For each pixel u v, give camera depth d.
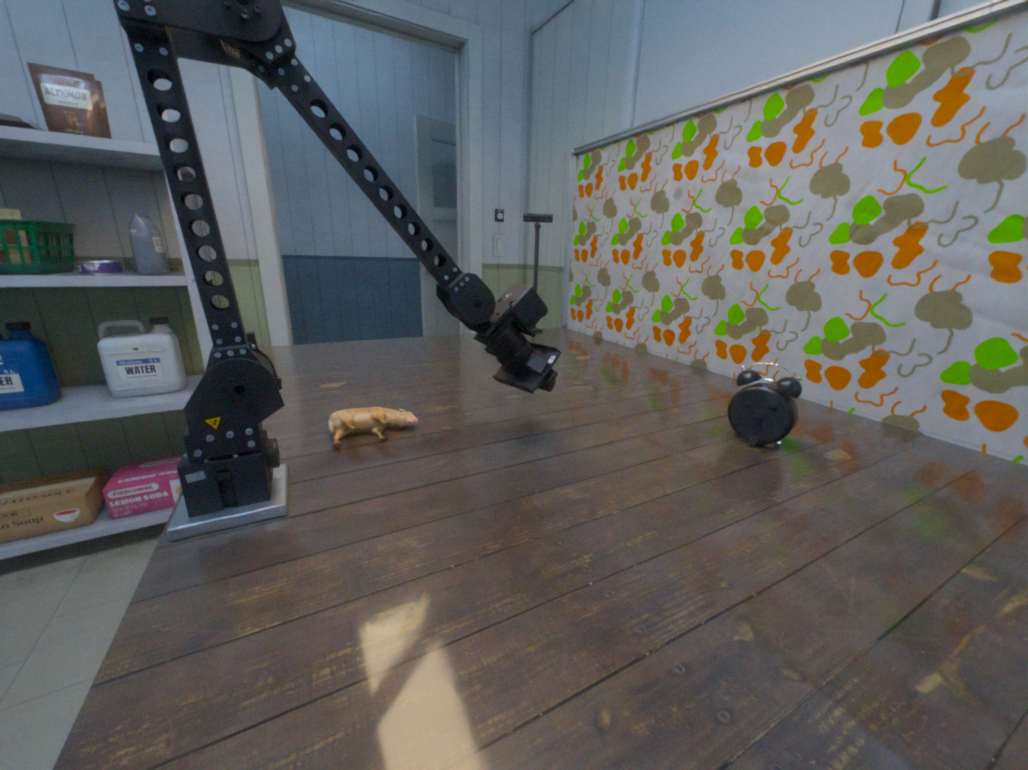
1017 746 0.295
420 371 1.169
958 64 0.739
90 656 1.139
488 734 0.292
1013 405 0.727
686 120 1.244
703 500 0.585
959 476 0.675
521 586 0.423
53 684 1.064
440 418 0.844
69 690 1.051
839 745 0.292
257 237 1.767
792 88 0.980
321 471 0.630
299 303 3.186
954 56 0.742
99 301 1.582
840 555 0.483
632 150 1.449
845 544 0.502
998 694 0.331
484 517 0.532
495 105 2.129
